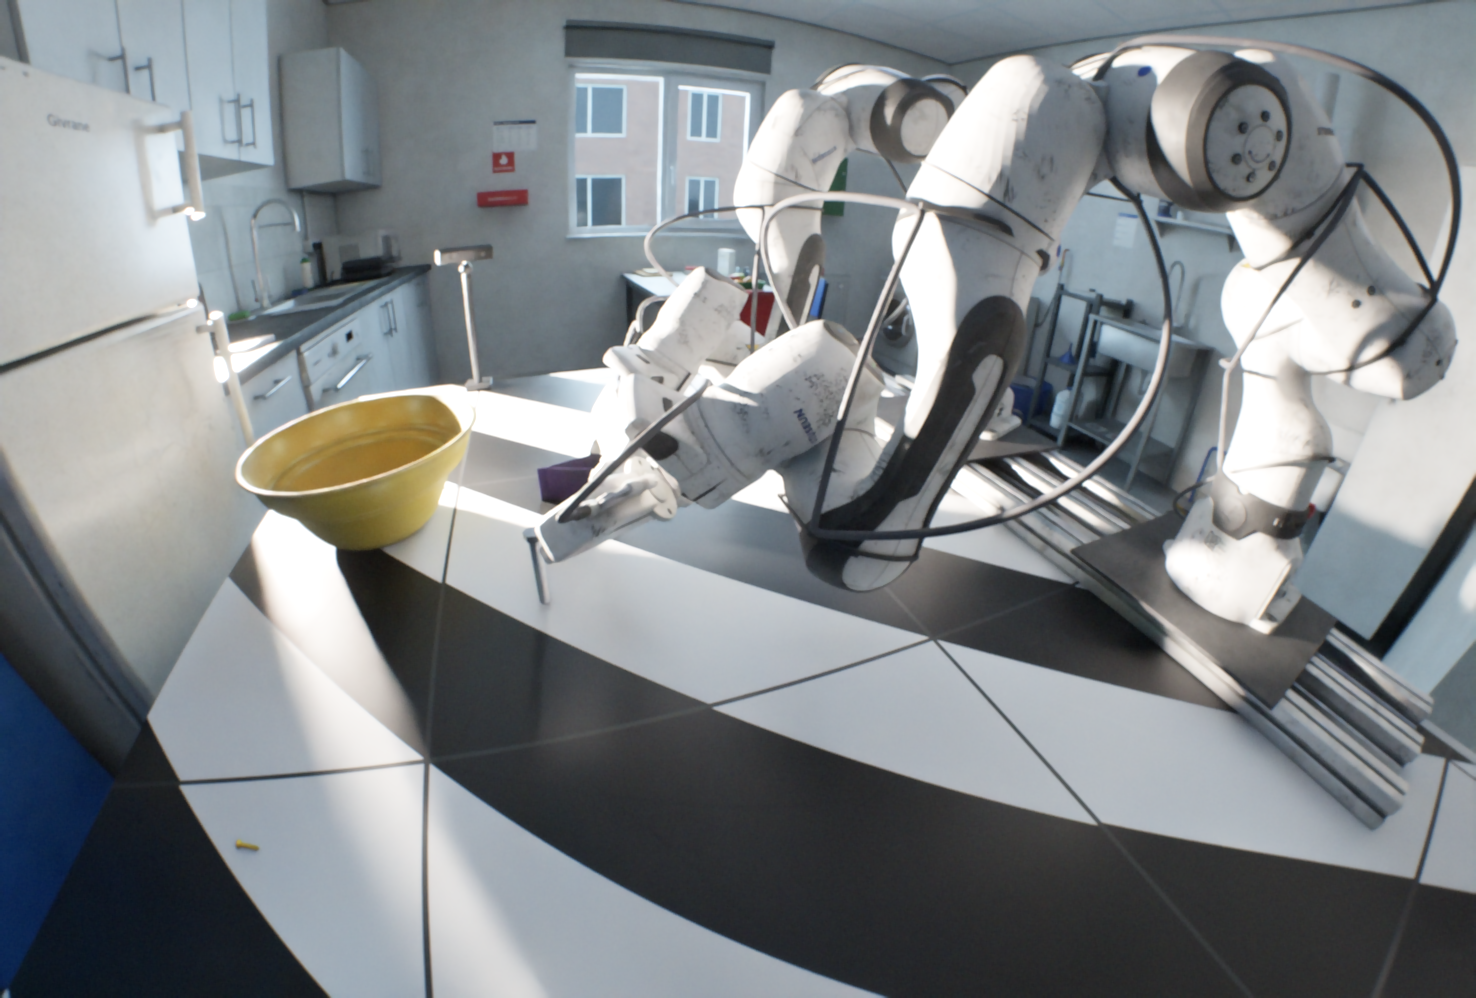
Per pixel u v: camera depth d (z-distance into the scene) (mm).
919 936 260
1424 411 1087
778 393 385
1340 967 172
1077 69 287
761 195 582
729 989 234
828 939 262
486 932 248
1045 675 458
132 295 510
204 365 720
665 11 2784
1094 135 256
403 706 395
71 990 134
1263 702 346
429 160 2769
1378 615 1284
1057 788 348
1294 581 1649
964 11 2461
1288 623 433
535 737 388
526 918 261
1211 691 417
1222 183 214
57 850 322
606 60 2823
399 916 244
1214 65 182
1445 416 1018
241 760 311
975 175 287
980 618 535
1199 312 2298
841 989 233
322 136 1926
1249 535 424
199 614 646
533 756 372
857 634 514
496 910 262
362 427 694
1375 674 353
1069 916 256
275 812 283
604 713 416
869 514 374
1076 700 427
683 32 2858
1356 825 253
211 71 880
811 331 388
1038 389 3121
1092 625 520
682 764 378
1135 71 231
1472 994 128
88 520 424
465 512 679
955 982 230
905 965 244
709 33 2904
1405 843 225
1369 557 1325
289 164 1918
